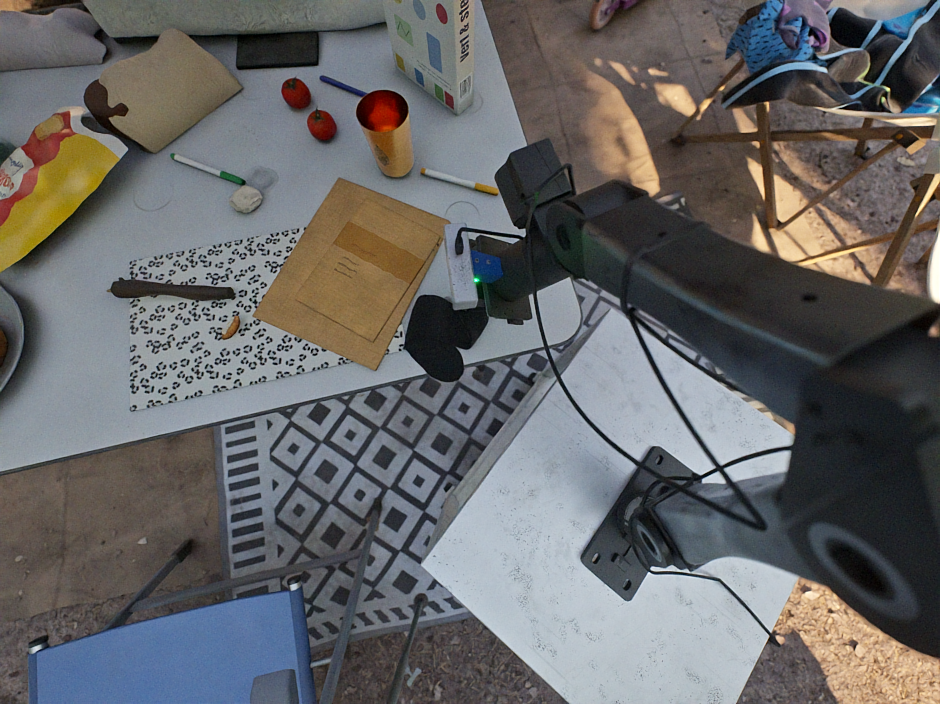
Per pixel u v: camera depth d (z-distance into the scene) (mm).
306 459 1185
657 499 406
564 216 295
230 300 596
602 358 564
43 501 1160
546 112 1539
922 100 1065
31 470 1184
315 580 1079
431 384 1248
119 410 554
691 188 1450
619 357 564
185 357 572
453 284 386
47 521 1147
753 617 479
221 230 630
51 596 1088
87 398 559
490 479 520
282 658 687
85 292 601
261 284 603
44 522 1146
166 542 1132
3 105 692
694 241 230
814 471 159
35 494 1166
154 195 646
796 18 1038
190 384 561
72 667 678
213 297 578
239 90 700
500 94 704
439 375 567
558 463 525
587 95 1561
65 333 584
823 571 179
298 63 712
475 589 486
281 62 710
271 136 678
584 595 484
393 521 1140
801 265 191
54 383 564
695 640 472
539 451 529
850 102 1038
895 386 123
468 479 980
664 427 538
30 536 1136
